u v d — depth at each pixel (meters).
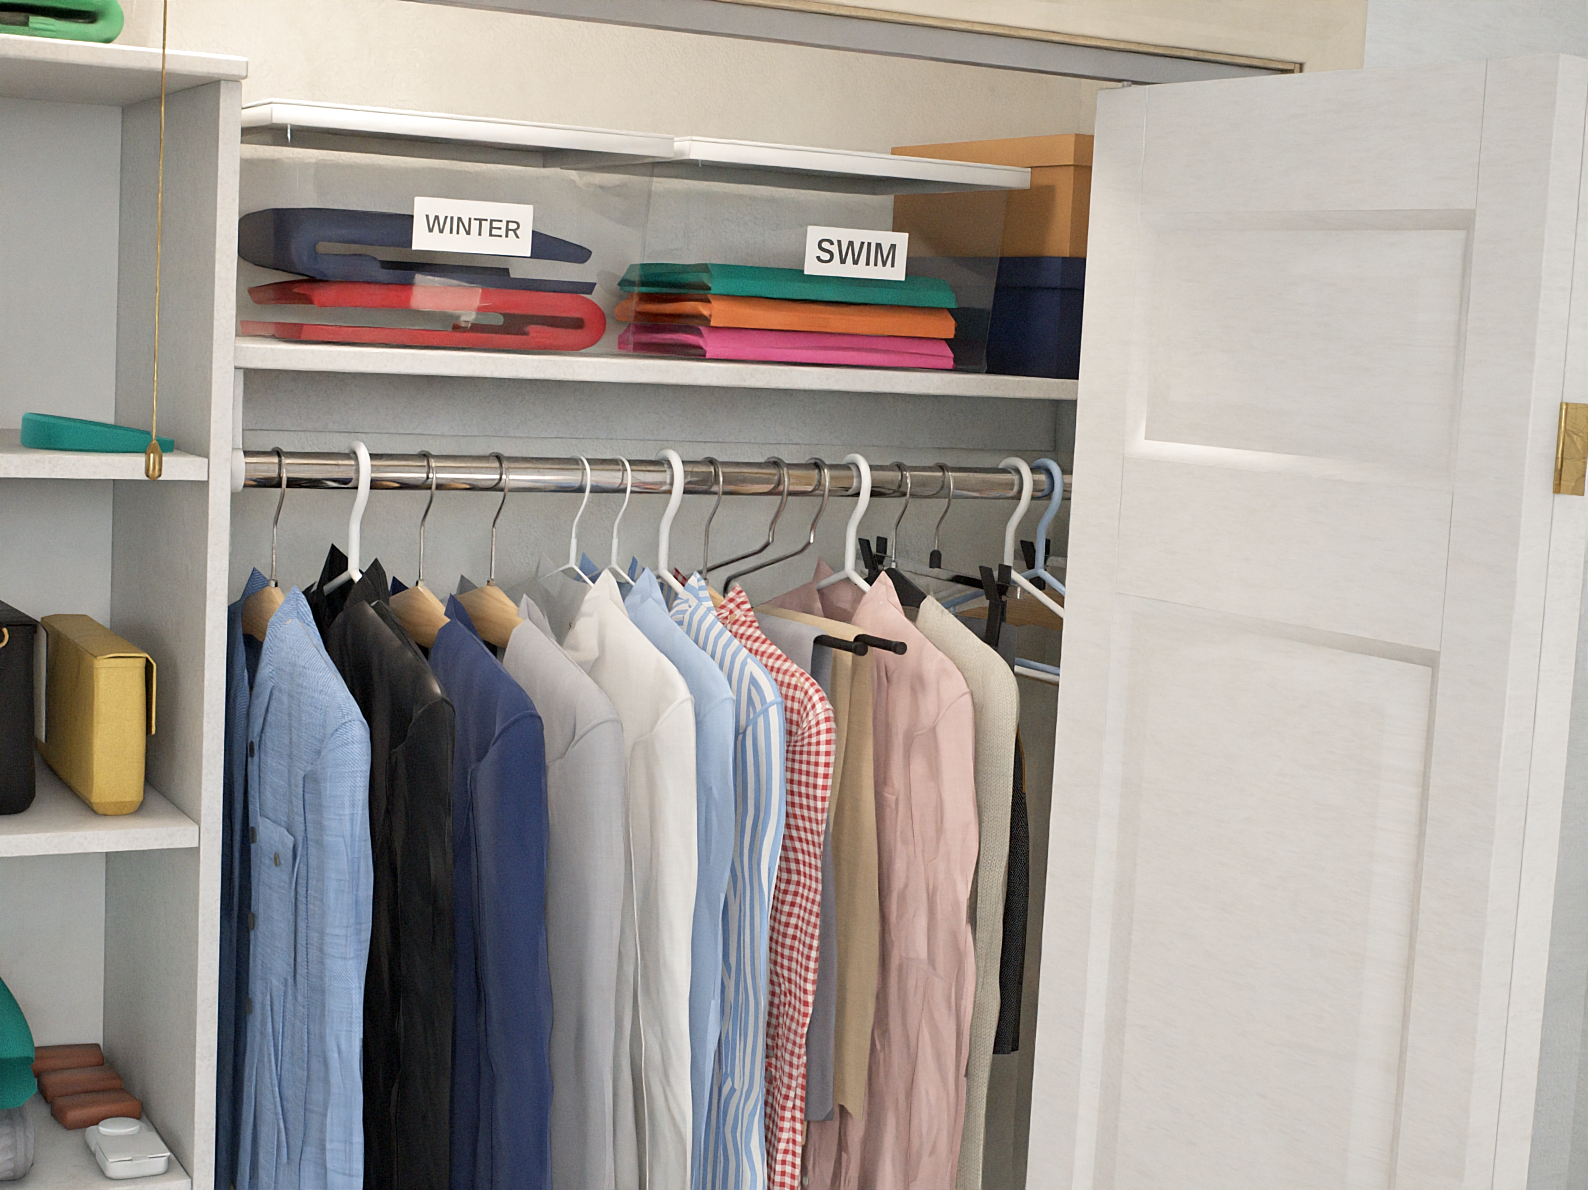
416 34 2.384
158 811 2.041
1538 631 1.575
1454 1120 1.608
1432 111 1.609
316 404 2.364
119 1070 2.285
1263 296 1.747
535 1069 1.886
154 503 2.137
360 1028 1.853
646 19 1.679
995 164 2.455
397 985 1.958
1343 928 1.693
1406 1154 1.644
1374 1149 1.678
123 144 2.247
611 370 2.136
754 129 2.568
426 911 1.901
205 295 1.970
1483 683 1.581
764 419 2.596
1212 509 1.793
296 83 2.334
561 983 1.986
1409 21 1.975
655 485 2.183
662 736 2.012
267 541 2.377
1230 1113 1.791
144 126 2.169
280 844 1.966
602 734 1.935
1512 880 1.591
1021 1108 2.875
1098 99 1.891
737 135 2.560
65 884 2.319
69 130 2.234
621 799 1.942
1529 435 1.547
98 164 2.250
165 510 2.100
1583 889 2.193
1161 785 1.848
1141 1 1.836
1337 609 1.690
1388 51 1.969
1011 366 2.437
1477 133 1.577
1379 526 1.655
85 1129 2.134
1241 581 1.769
